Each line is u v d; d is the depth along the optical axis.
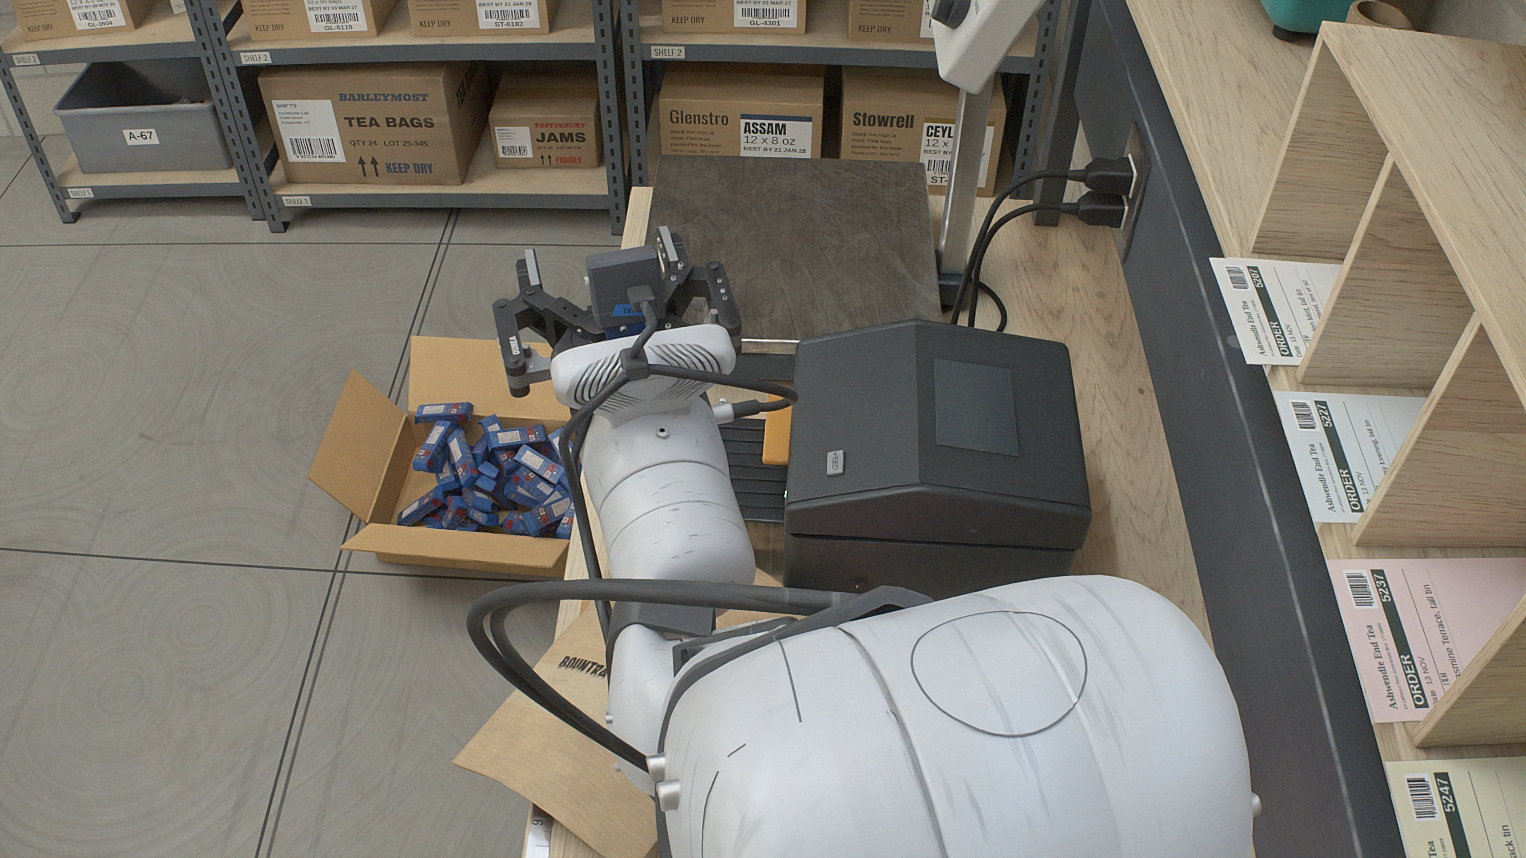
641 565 0.558
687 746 0.216
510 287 2.734
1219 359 0.858
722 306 0.704
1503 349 0.461
